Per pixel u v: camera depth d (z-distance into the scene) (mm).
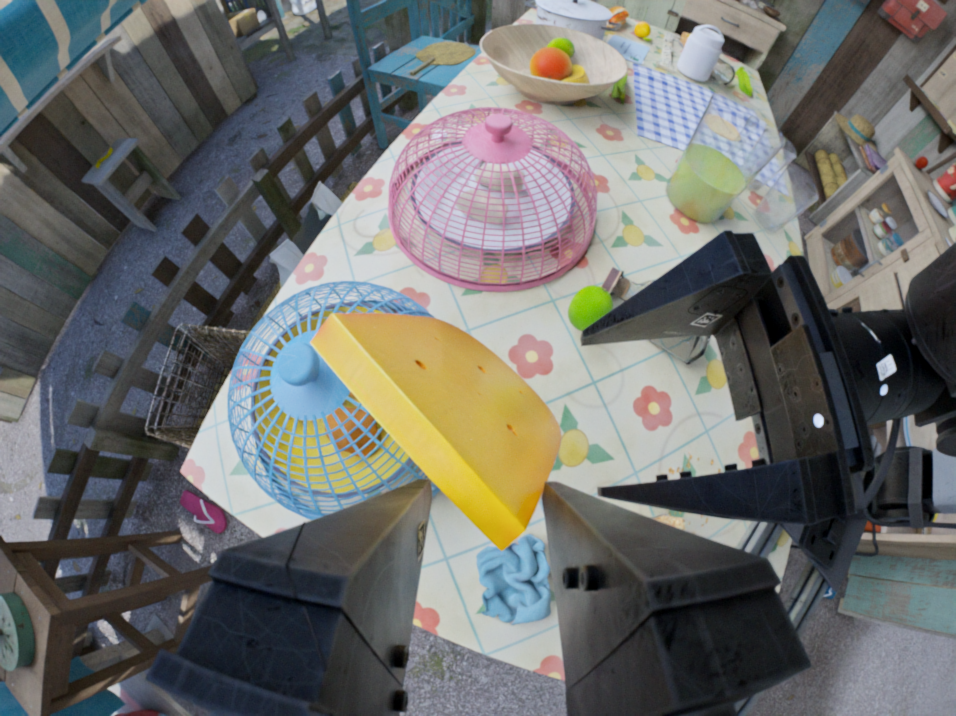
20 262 975
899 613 557
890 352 95
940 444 101
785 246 479
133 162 1330
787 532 297
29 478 1043
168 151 1565
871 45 833
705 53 588
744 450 365
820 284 1283
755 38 1096
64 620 370
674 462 365
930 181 718
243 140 1749
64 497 696
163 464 1103
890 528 605
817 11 900
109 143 1202
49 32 231
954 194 631
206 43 1391
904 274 754
